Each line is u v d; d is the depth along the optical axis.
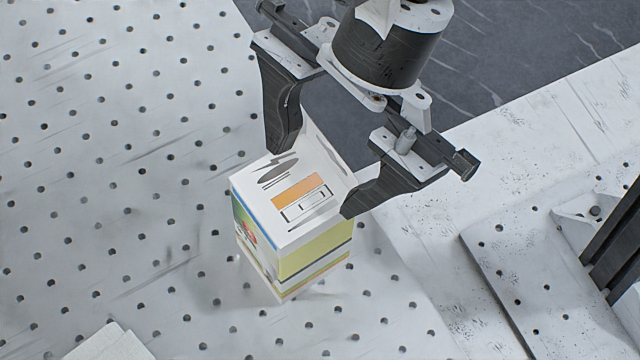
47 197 0.793
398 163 0.592
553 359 0.994
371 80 0.583
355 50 0.577
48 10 0.868
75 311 0.755
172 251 0.776
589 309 1.016
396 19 0.556
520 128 1.111
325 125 1.644
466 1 1.748
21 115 0.822
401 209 1.068
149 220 0.786
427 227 1.061
